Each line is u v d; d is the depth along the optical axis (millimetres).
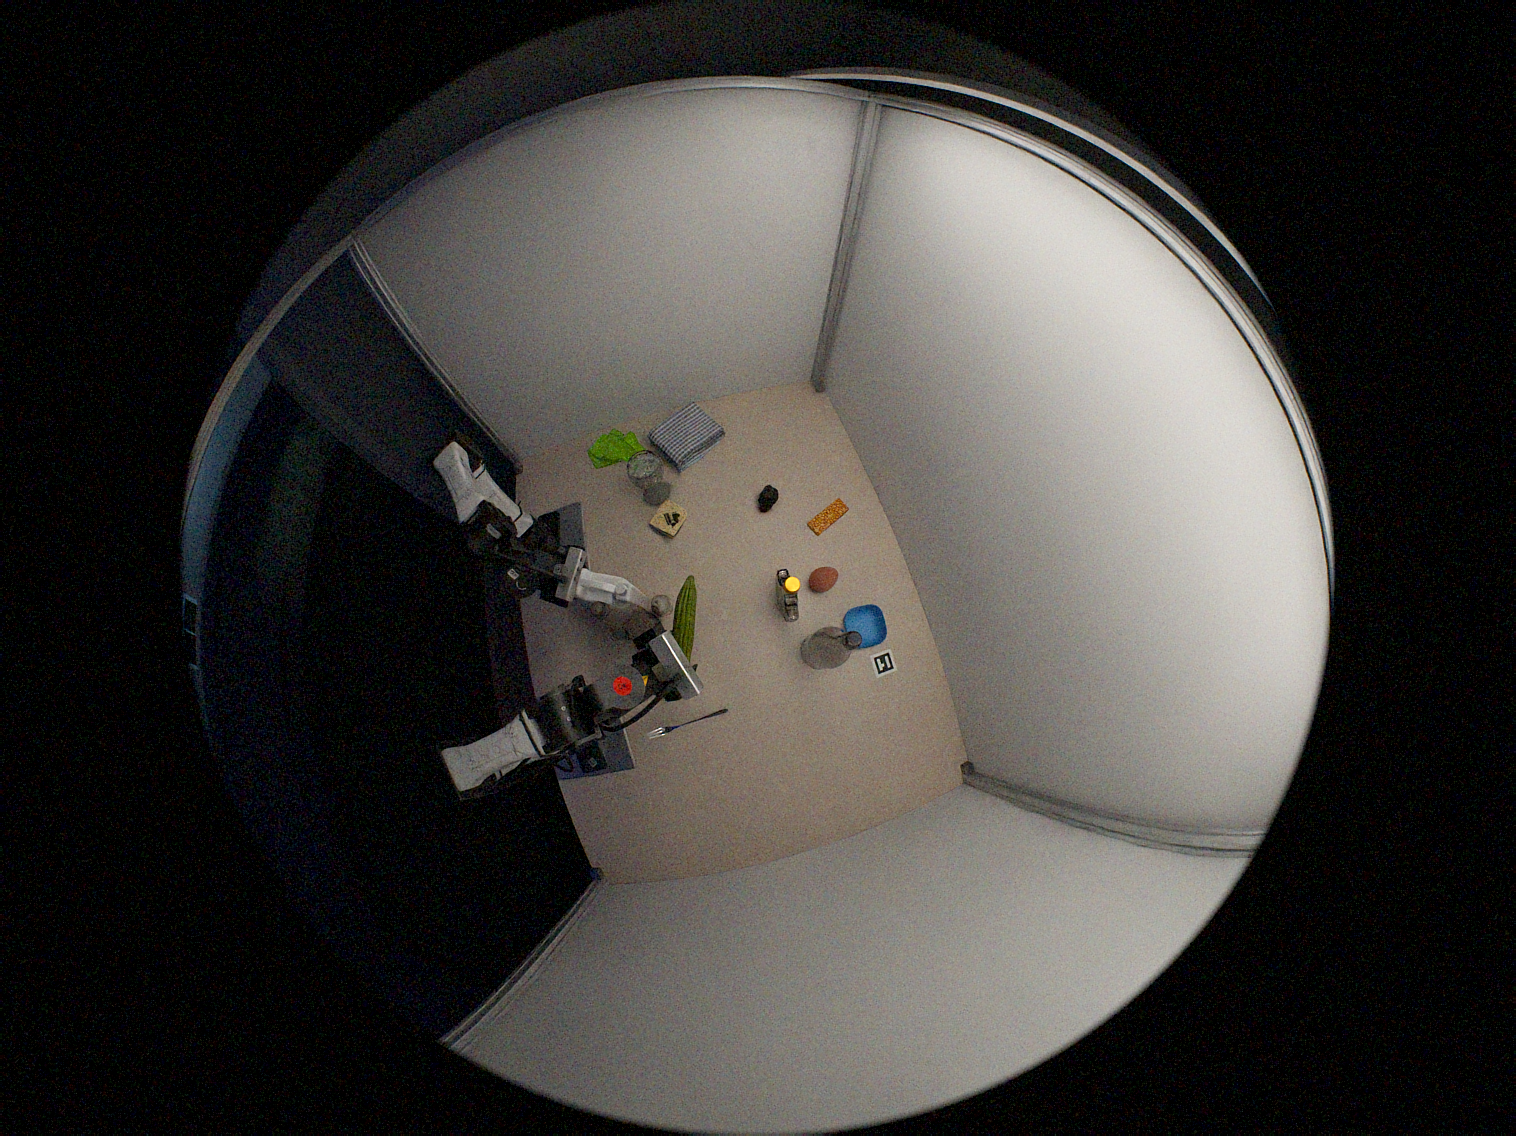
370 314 404
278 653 1065
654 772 745
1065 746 416
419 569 1835
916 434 696
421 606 1760
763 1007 207
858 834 698
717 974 294
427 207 182
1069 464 349
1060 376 309
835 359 925
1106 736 324
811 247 608
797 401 1060
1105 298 182
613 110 186
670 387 954
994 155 160
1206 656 158
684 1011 201
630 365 826
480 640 1725
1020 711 545
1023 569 496
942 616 791
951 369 515
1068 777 399
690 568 894
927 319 511
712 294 690
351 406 611
